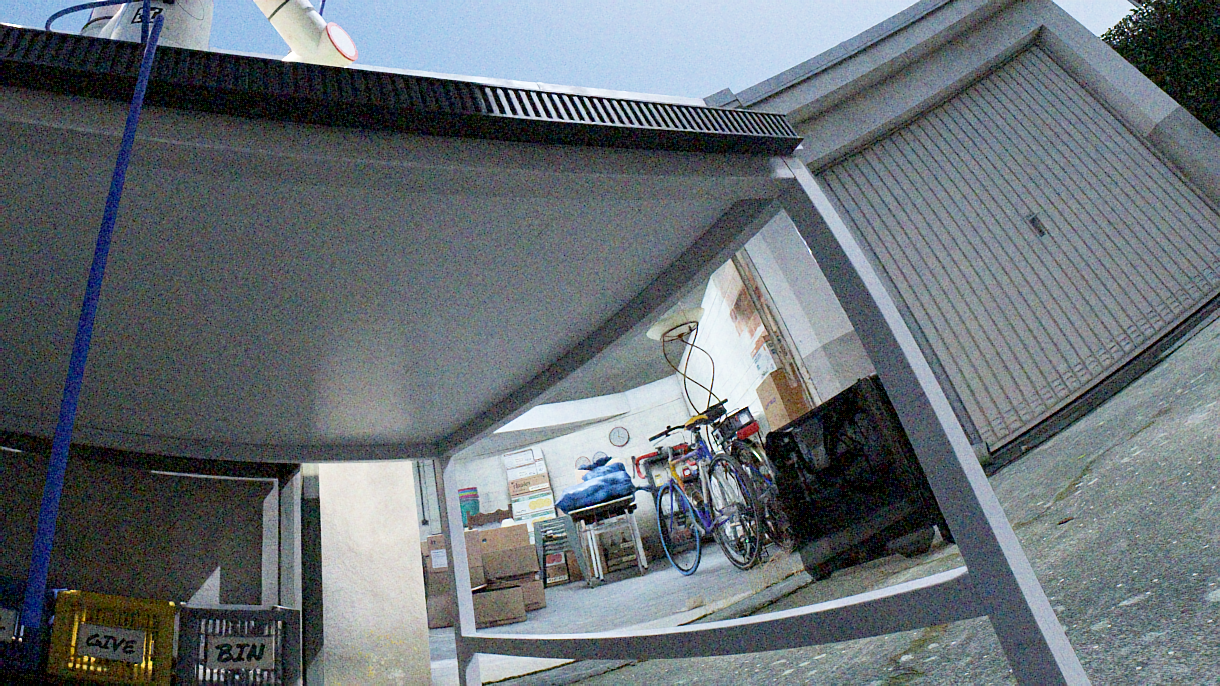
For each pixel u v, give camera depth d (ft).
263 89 1.501
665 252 2.128
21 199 1.878
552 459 19.179
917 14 8.115
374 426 3.620
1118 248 3.399
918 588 0.609
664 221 1.965
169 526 4.583
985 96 6.866
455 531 3.452
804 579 3.159
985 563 0.476
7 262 2.175
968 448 0.705
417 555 4.493
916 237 6.527
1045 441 2.404
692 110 1.668
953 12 7.570
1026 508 1.429
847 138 8.321
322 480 5.142
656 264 2.193
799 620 0.901
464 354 2.720
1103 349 2.890
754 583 3.653
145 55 1.377
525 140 1.579
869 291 1.202
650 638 1.443
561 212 1.887
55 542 4.255
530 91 1.633
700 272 2.029
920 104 7.646
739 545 5.851
